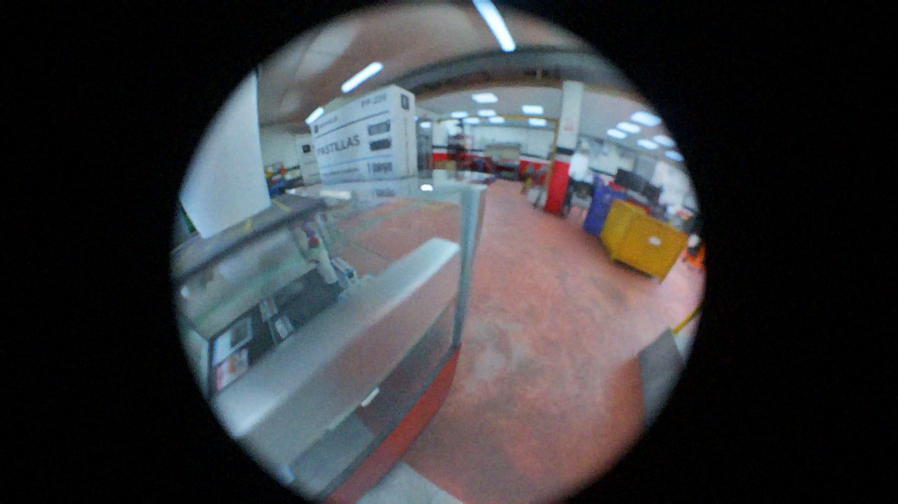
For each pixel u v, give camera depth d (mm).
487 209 3123
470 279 226
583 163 3940
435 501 314
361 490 218
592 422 469
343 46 1307
